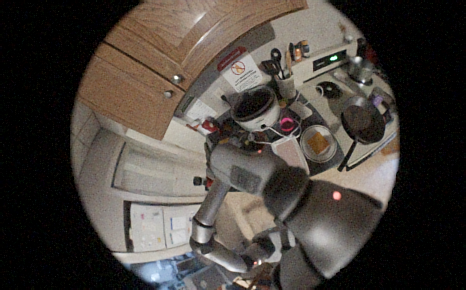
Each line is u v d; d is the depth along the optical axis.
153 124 0.302
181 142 1.470
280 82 0.376
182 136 1.541
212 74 0.415
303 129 0.353
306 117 0.355
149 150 1.025
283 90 0.417
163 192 0.967
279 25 0.162
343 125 0.203
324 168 0.233
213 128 0.676
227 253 0.160
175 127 1.459
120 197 0.354
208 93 0.528
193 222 0.171
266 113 0.373
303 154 0.320
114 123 0.406
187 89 0.226
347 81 0.171
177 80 0.158
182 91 0.212
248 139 0.531
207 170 0.320
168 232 0.617
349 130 0.170
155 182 0.927
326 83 0.281
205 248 0.129
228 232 1.120
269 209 0.060
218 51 0.136
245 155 0.097
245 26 0.086
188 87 0.207
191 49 0.118
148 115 0.245
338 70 0.213
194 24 0.068
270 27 0.182
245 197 1.268
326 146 0.246
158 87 0.171
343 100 0.207
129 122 0.235
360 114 0.125
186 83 0.193
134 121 0.239
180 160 1.491
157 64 0.115
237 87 0.517
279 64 0.344
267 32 0.209
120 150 0.563
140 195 0.618
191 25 0.068
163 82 0.165
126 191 0.471
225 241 1.043
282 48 0.276
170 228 0.681
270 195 0.064
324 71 0.282
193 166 1.701
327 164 0.229
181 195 1.195
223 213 1.379
